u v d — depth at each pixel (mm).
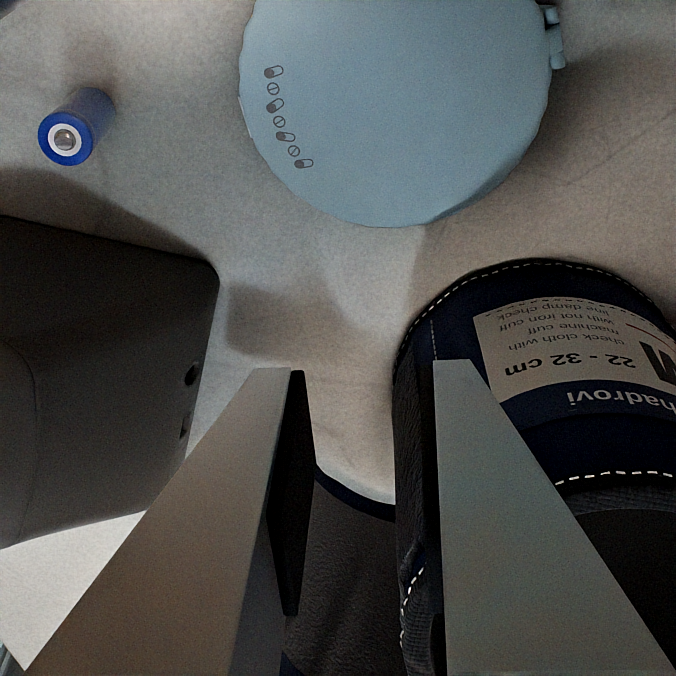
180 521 114
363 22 270
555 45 283
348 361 365
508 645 93
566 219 334
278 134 290
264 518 116
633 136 319
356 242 340
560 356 280
